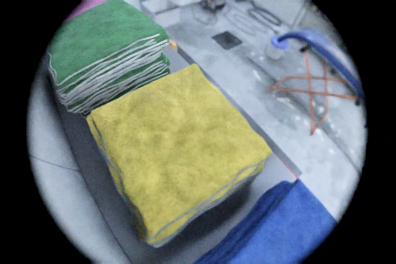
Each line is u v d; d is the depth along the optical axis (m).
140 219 0.159
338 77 2.401
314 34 1.379
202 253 0.190
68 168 0.192
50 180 0.141
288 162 0.766
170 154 0.188
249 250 0.132
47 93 0.246
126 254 0.181
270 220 0.144
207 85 0.236
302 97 2.110
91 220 0.168
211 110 0.217
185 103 0.219
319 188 1.587
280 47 2.153
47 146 0.170
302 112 1.999
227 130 0.207
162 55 0.269
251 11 3.006
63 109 0.262
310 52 2.596
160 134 0.196
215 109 0.218
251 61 2.323
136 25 0.235
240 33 2.612
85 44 0.212
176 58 0.330
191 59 1.014
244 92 2.058
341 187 1.598
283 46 2.197
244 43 2.497
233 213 0.214
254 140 0.203
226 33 2.604
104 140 0.190
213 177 0.181
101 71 0.206
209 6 2.948
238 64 2.271
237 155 0.193
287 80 2.221
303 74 2.315
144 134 0.197
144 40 0.227
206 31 2.558
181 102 0.219
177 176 0.178
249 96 2.036
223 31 2.601
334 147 1.816
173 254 0.187
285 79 2.226
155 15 2.218
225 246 0.170
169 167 0.181
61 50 0.207
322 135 1.875
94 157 0.232
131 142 0.190
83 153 0.232
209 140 0.198
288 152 1.745
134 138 0.192
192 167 0.183
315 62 2.486
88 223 0.158
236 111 0.221
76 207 0.157
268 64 2.329
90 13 0.251
